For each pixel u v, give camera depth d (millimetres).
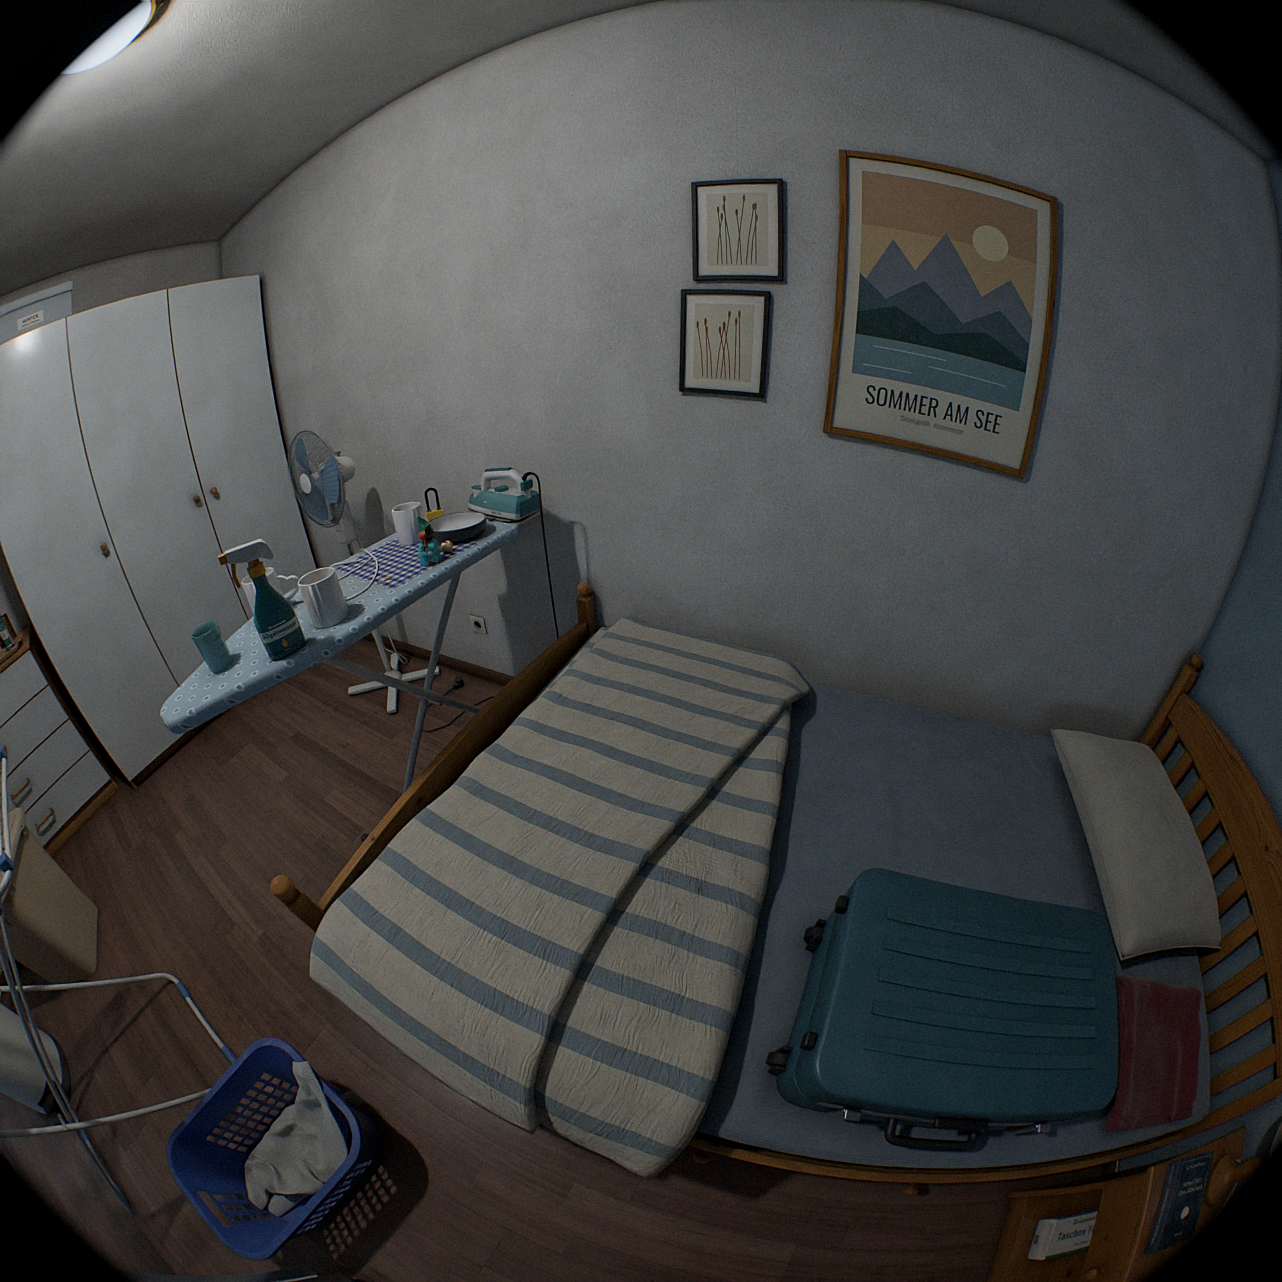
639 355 1110
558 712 1119
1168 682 864
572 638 1520
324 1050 766
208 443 1439
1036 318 653
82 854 984
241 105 417
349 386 1520
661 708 1129
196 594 1574
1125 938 488
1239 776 490
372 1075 744
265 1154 434
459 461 1520
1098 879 657
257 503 1780
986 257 632
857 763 1090
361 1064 762
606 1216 518
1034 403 759
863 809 973
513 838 822
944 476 966
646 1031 559
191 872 1109
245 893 1103
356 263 1196
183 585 1500
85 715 1080
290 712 1871
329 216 1098
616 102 692
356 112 750
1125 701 971
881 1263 316
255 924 1023
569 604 1670
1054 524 882
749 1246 433
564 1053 524
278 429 1763
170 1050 578
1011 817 894
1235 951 313
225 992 808
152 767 1455
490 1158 620
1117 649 926
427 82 705
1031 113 328
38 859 604
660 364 1104
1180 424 563
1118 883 581
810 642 1370
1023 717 1173
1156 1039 315
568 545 1535
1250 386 358
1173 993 355
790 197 742
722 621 1458
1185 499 638
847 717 1229
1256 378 331
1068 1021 345
